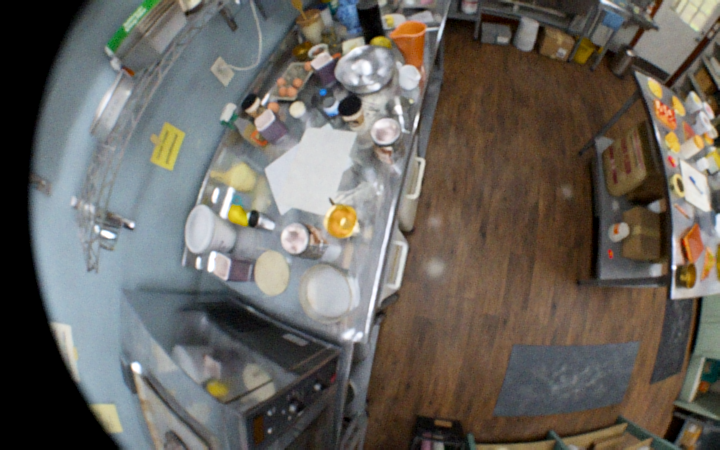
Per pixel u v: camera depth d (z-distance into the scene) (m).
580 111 1.845
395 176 0.726
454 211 1.608
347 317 0.601
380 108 0.811
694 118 0.790
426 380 1.260
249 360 0.387
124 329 0.211
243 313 0.651
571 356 1.232
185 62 0.449
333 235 0.590
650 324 1.215
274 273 0.636
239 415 0.199
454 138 1.782
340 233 0.624
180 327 0.333
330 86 0.864
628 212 1.191
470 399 1.197
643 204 1.268
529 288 1.422
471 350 1.316
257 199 0.724
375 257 0.653
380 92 0.835
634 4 1.299
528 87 1.934
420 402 1.205
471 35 2.194
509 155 1.722
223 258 0.580
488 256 1.505
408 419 1.159
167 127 0.460
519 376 1.226
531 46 2.056
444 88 1.945
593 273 1.414
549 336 1.305
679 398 0.819
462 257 1.512
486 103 1.880
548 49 1.987
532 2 1.703
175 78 0.433
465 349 1.321
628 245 1.123
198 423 0.168
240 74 0.732
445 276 1.479
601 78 1.995
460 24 2.270
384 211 0.693
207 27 0.474
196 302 0.520
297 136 0.795
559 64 2.045
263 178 0.749
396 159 0.713
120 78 0.156
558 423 1.051
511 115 1.836
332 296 0.619
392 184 0.718
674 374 0.971
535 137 1.765
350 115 0.679
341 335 0.584
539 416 1.098
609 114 1.837
